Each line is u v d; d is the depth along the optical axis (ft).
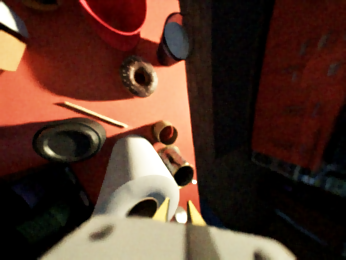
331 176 10.346
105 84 0.931
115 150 0.859
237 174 8.058
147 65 0.919
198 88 4.651
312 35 4.348
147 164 0.570
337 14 3.967
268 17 5.354
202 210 5.581
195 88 4.581
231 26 4.644
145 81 0.993
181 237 0.170
